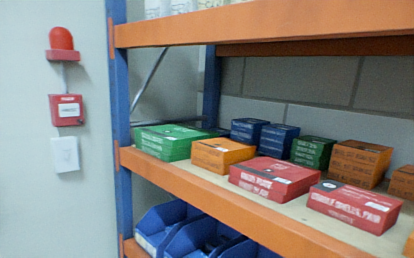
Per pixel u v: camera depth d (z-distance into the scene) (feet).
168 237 3.051
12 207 3.001
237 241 2.879
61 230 3.428
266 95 3.265
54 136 3.061
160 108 3.818
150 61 3.522
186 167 2.483
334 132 2.759
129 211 3.366
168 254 2.877
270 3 1.402
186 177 2.263
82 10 2.877
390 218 1.547
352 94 2.579
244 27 1.544
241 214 1.830
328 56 2.671
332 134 2.777
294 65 2.941
